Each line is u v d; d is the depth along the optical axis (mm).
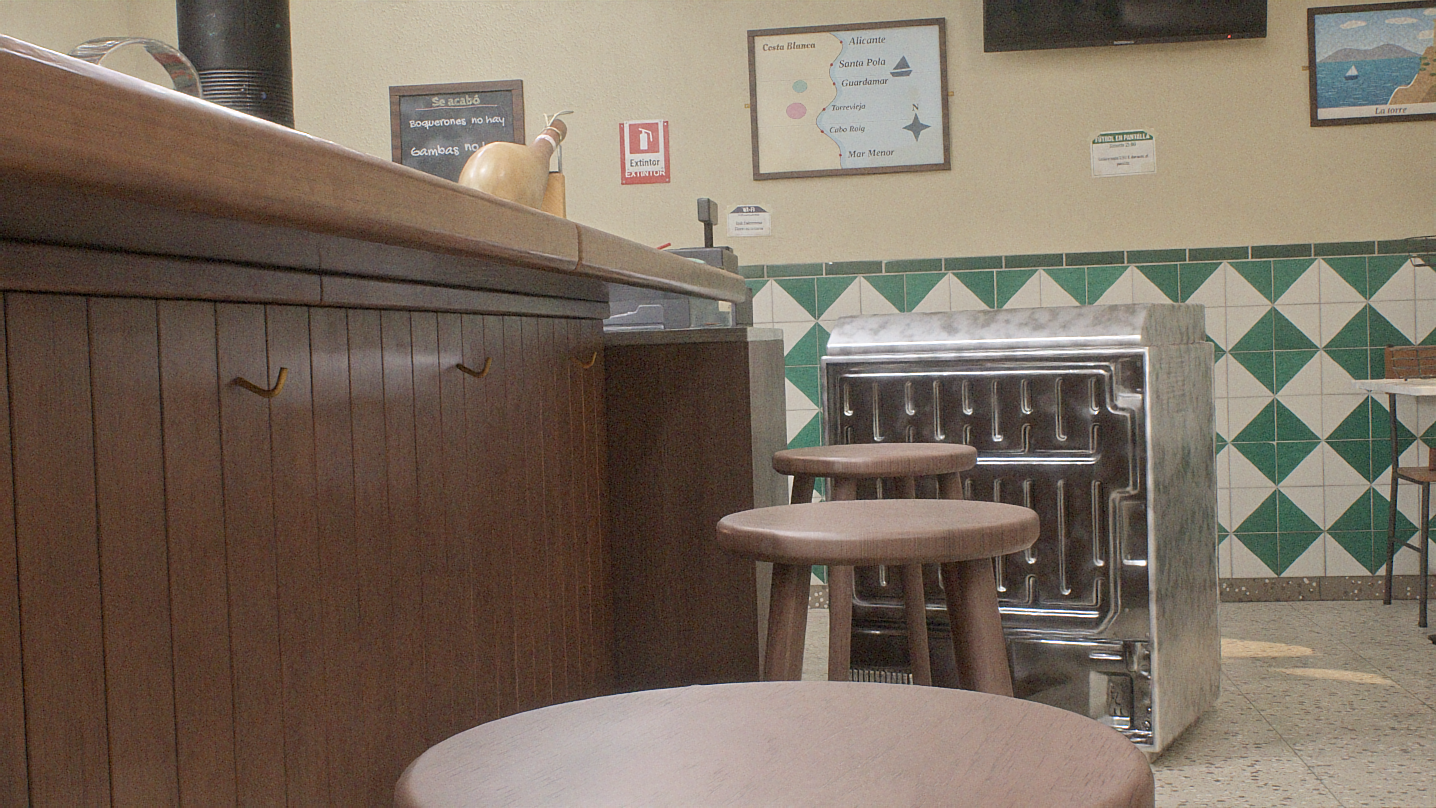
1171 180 5626
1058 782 686
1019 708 821
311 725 1792
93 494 1337
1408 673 4429
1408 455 5574
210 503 1555
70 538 1299
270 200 937
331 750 1849
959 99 5697
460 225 1318
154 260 1423
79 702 1306
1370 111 5534
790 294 5790
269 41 1519
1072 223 5670
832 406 3882
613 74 5831
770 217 5785
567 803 683
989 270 5709
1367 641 4889
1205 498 3929
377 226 1124
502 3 5866
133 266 1384
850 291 5766
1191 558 3802
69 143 713
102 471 1353
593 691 3289
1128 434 3545
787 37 5746
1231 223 5610
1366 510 5597
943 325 3759
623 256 2040
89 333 1342
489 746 781
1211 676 3961
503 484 2636
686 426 3506
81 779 1305
